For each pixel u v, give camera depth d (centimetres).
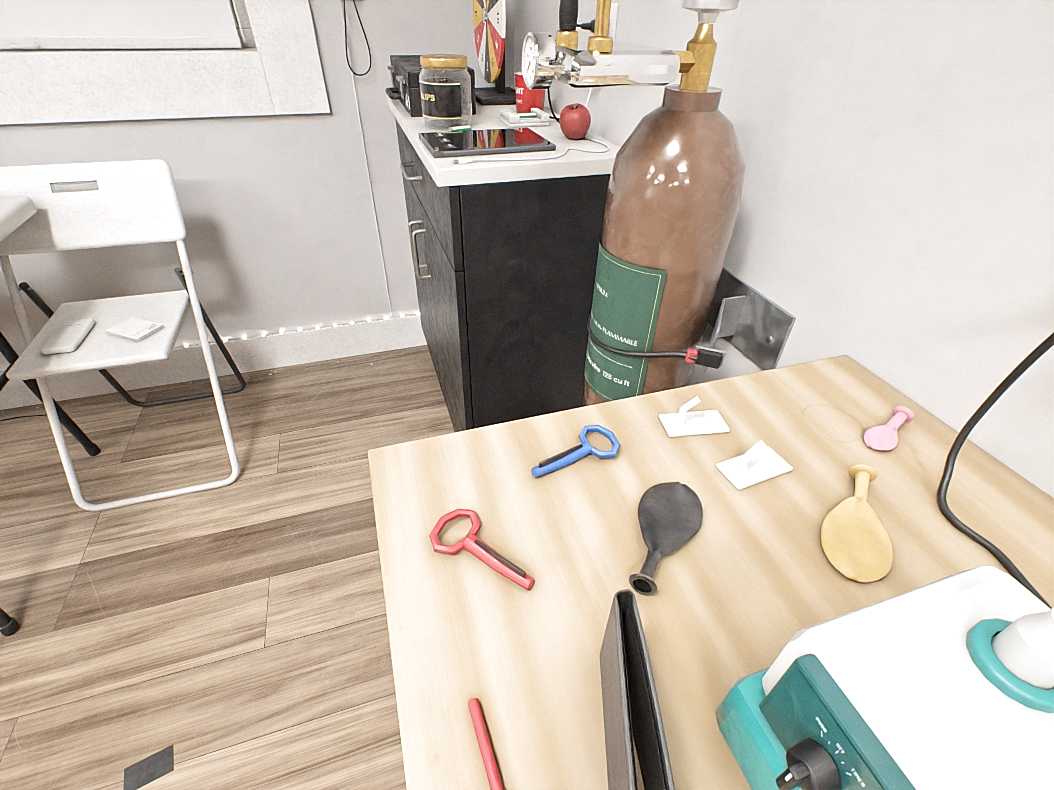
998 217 45.5
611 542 40.5
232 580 124.0
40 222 125.2
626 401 54.5
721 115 61.0
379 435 165.0
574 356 122.2
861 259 58.8
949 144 48.2
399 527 41.2
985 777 18.9
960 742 19.7
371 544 132.7
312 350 193.0
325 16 136.8
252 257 167.8
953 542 41.1
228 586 122.7
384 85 150.4
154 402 173.3
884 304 57.2
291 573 125.7
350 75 146.4
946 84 47.6
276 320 183.1
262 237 165.1
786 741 23.9
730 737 27.9
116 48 129.9
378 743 97.9
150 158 143.6
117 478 148.6
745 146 72.7
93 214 127.9
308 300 182.3
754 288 76.1
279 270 173.0
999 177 45.0
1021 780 18.8
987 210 46.2
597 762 28.9
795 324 69.8
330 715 101.5
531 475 45.9
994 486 46.0
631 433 50.5
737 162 61.6
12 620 112.1
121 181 128.5
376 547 132.0
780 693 23.7
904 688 21.2
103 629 114.0
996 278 46.5
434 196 107.0
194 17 131.4
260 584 123.3
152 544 131.4
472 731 30.0
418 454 47.7
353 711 102.1
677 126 59.5
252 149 149.8
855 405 54.7
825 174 61.3
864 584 38.0
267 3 130.2
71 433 148.4
